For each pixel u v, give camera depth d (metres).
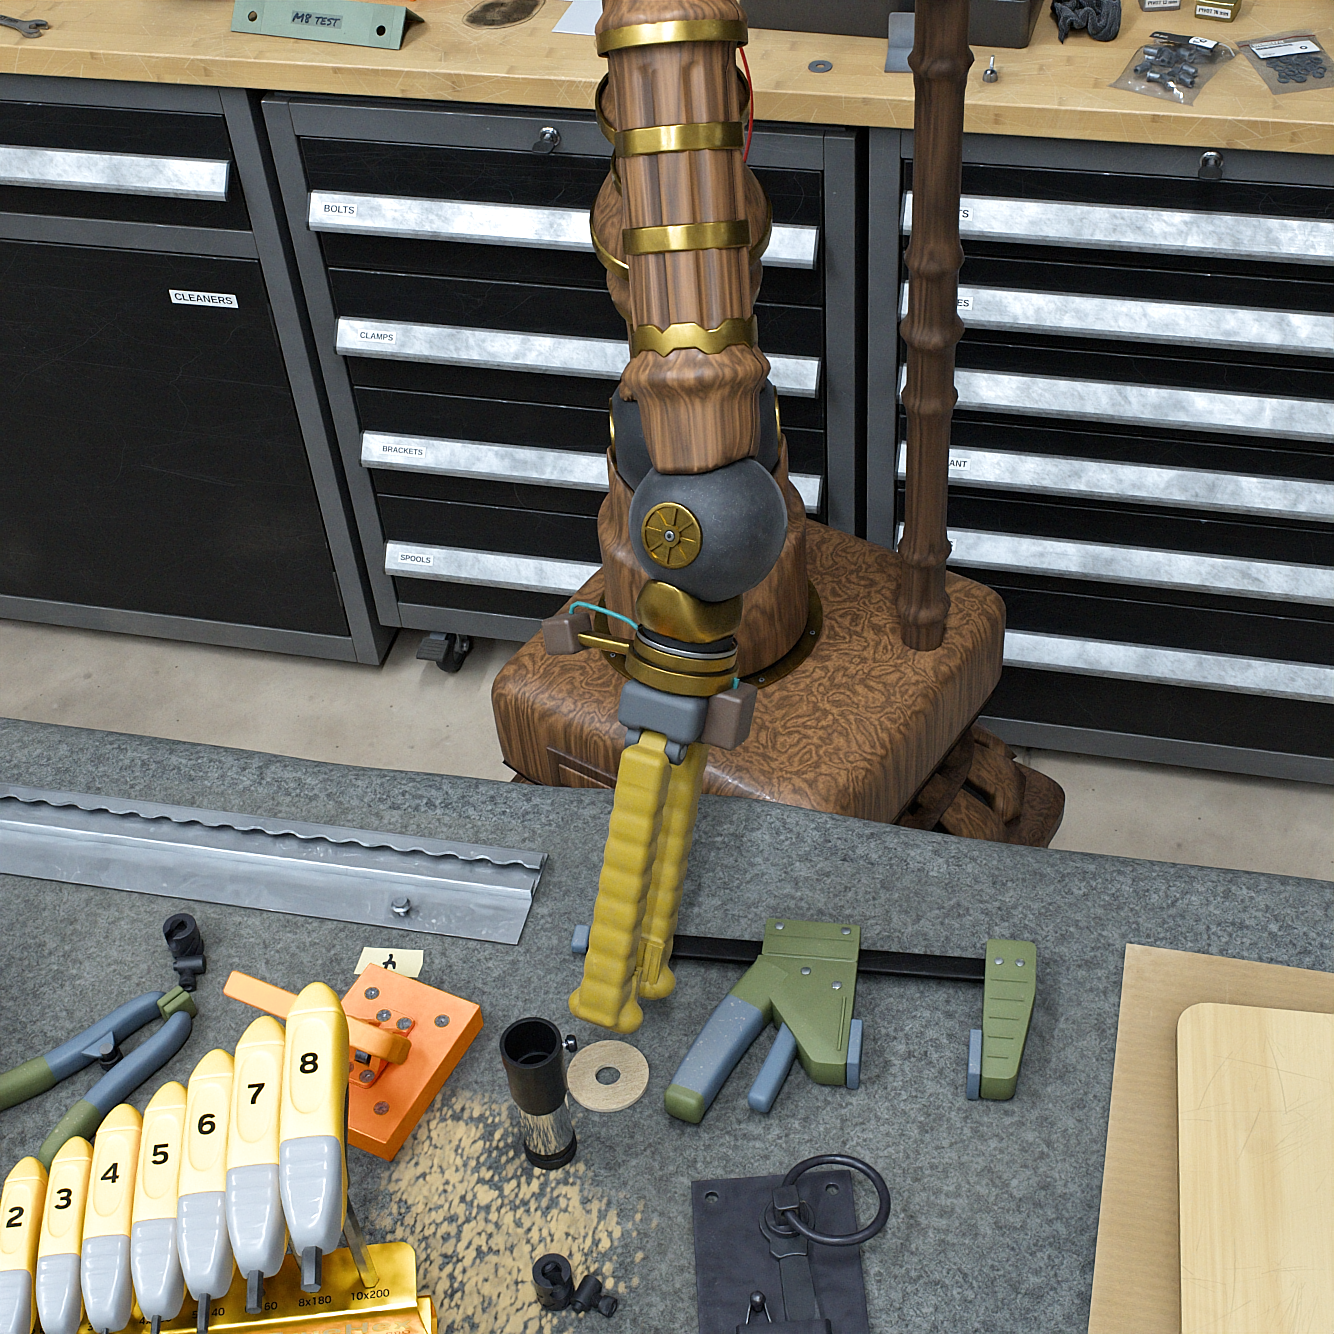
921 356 1.584
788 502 1.739
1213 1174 1.246
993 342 2.156
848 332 2.187
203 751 1.595
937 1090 1.322
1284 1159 1.250
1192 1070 1.301
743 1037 1.333
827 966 1.369
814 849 1.477
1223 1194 1.235
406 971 1.420
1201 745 2.499
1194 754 2.513
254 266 2.319
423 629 2.688
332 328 2.355
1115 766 2.580
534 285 2.245
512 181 2.154
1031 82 1.967
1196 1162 1.253
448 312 2.300
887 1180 1.276
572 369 2.279
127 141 2.237
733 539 1.169
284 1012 1.240
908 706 1.772
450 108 2.117
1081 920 1.414
